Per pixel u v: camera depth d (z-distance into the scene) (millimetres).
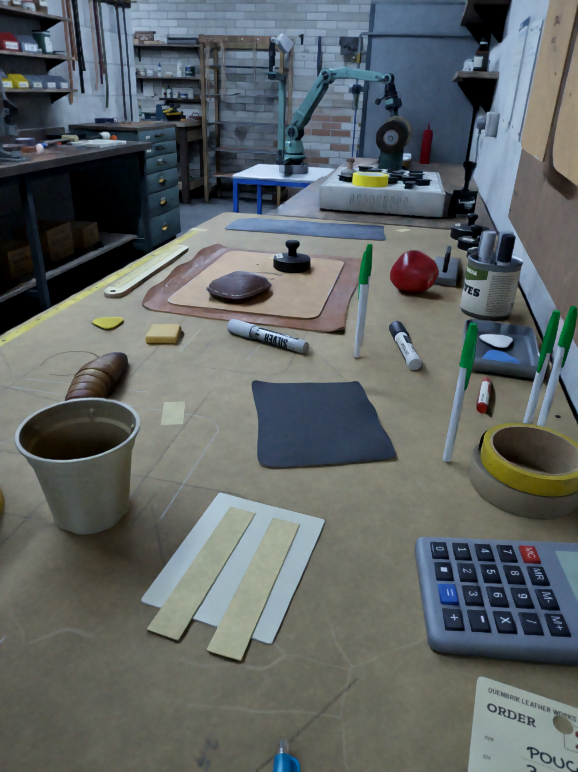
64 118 3953
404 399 677
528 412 584
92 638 371
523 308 984
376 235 1437
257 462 553
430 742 318
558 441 534
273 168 3431
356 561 441
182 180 6307
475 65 2273
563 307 824
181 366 736
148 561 434
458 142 3221
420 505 503
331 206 1709
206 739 316
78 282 3804
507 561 423
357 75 2900
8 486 508
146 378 703
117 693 338
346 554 447
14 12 3206
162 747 311
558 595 394
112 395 662
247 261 1171
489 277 893
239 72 6303
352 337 842
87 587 409
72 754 306
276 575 422
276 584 416
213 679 349
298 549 448
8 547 441
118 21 4341
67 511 440
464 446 590
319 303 955
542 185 1086
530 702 340
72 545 446
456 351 809
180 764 304
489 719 330
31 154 2983
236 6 6017
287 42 2544
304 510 492
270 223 1523
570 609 384
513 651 362
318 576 426
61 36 3798
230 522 472
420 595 413
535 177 1165
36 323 850
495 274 888
